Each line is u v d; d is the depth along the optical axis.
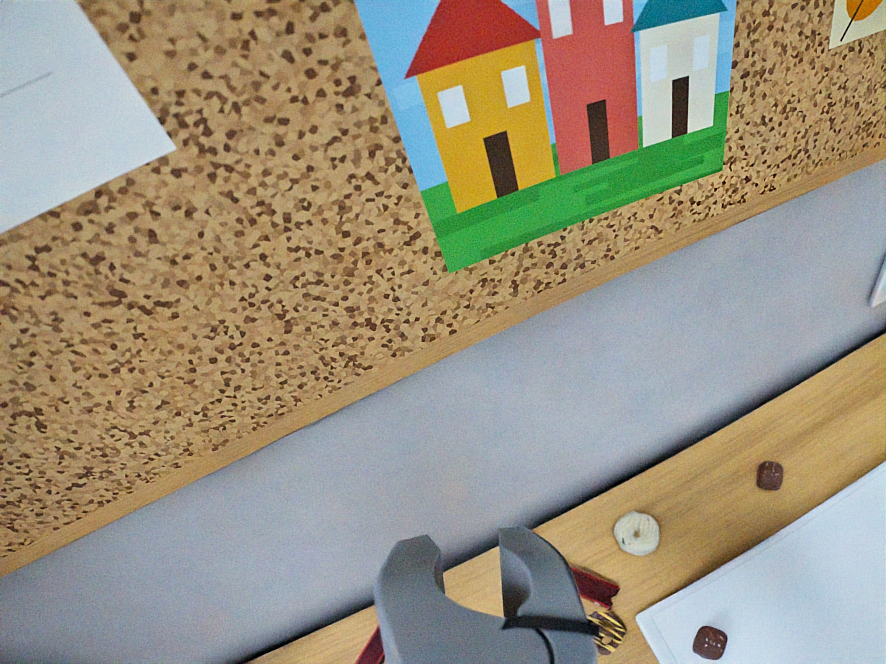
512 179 0.268
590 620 0.519
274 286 0.249
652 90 0.264
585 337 0.421
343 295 0.272
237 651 0.545
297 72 0.189
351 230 0.249
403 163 0.237
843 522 0.520
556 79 0.239
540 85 0.238
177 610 0.439
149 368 0.245
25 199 0.170
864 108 0.341
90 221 0.187
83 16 0.144
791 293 0.515
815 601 0.480
